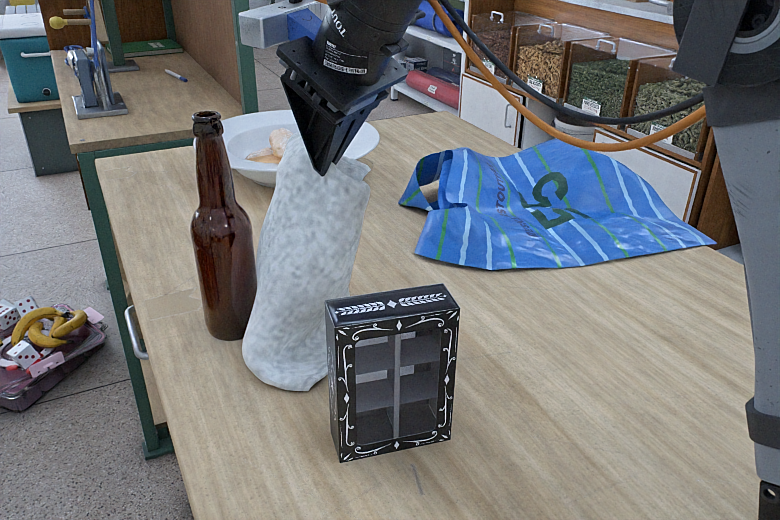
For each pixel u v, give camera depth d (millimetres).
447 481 526
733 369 657
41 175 3300
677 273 823
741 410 604
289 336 629
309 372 630
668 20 2603
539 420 589
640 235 881
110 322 2195
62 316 1993
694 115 393
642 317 736
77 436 1737
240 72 1361
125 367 1990
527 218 948
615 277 812
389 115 4287
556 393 621
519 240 854
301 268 612
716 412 602
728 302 766
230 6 1410
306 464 540
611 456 552
